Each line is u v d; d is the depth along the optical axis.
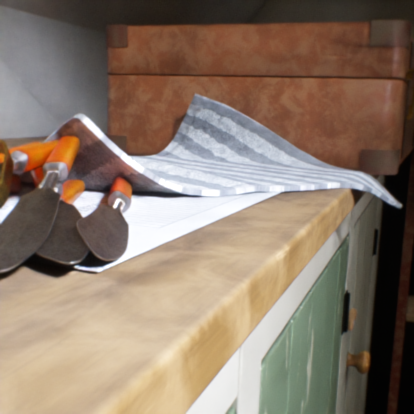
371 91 0.584
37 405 0.116
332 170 0.573
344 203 0.447
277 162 0.615
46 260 0.218
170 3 1.335
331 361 0.644
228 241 0.267
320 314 0.525
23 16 0.980
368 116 0.589
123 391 0.124
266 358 0.340
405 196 1.733
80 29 1.140
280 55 0.610
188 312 0.172
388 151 0.589
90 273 0.208
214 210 0.338
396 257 1.769
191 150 0.654
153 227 0.284
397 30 0.568
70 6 1.064
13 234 0.215
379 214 1.222
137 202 0.356
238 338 0.199
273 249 0.254
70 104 1.132
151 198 0.374
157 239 0.259
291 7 1.758
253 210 0.352
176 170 0.467
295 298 0.406
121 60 0.676
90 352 0.142
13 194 0.370
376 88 0.582
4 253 0.200
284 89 0.614
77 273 0.208
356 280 0.834
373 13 1.683
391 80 0.577
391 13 1.667
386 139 0.588
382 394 1.838
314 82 0.602
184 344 0.153
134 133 0.684
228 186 0.409
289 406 0.419
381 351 1.830
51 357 0.138
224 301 0.185
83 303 0.177
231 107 0.638
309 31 0.596
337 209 0.411
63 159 0.299
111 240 0.230
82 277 0.203
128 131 0.687
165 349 0.146
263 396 0.337
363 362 0.792
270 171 0.533
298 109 0.612
